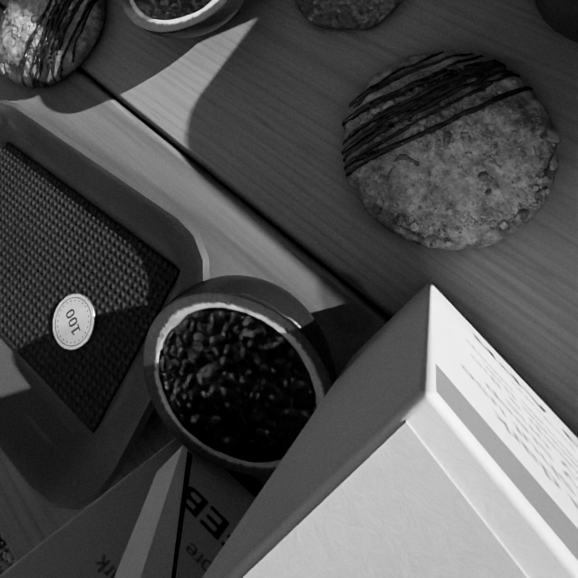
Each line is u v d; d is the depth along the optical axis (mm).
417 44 185
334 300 167
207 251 188
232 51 213
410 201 156
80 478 163
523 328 146
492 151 151
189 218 195
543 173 147
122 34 239
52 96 242
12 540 180
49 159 224
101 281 194
